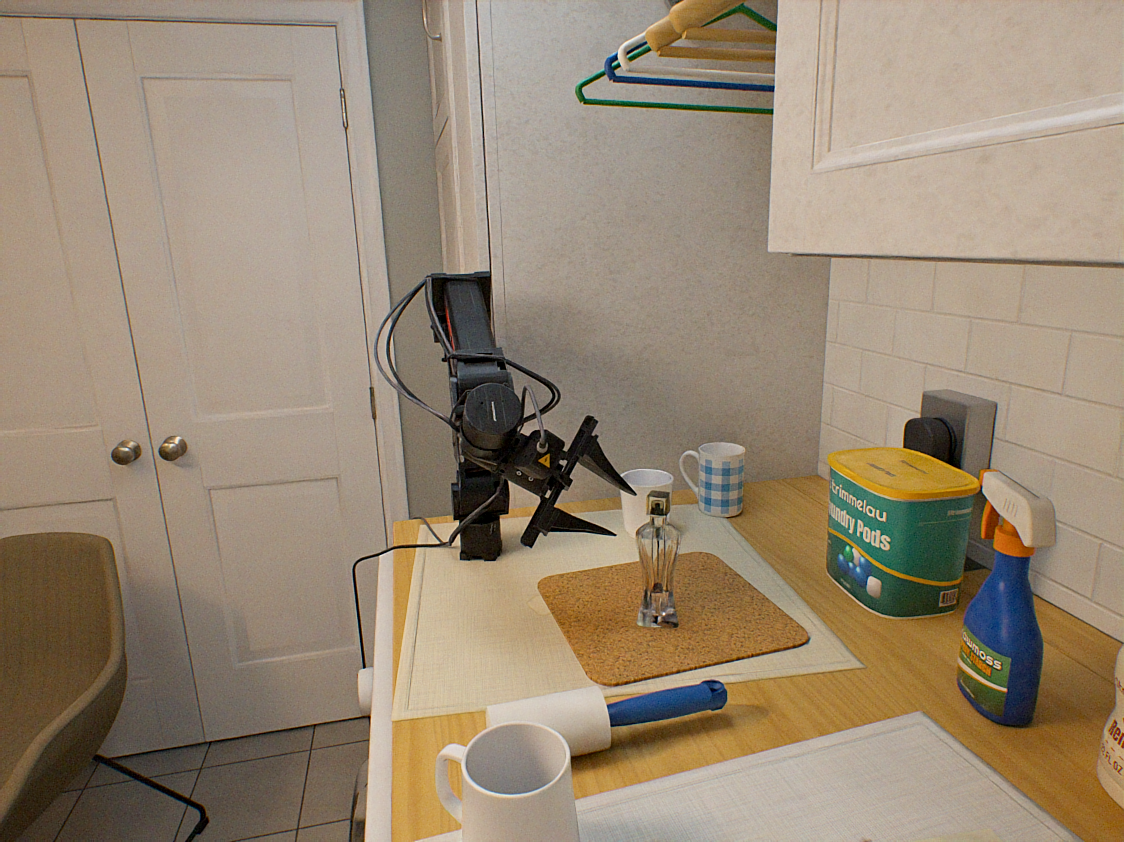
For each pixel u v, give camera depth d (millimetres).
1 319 1817
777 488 1300
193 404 1968
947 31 391
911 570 833
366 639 2243
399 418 2081
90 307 1852
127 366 1904
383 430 2084
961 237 383
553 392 917
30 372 1860
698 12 582
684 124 1154
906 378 1100
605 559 1035
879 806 579
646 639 820
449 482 2178
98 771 2113
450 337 957
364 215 1933
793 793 595
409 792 609
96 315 1859
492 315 1162
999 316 919
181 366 1934
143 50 1745
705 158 1174
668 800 592
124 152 1787
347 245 1954
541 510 803
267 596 2143
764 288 1253
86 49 1719
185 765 2126
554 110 1104
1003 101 359
